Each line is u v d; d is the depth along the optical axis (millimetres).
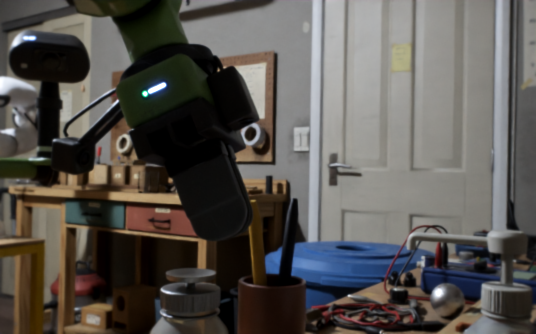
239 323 496
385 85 2454
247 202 372
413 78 2379
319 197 2618
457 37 2276
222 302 2419
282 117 2747
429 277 825
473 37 2233
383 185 2440
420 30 2367
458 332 586
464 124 2252
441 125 2303
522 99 2123
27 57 633
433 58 2328
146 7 382
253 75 2821
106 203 2562
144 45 370
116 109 395
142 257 3180
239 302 498
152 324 2734
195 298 379
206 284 412
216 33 3001
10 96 2144
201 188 357
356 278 1445
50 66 643
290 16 2732
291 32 2727
